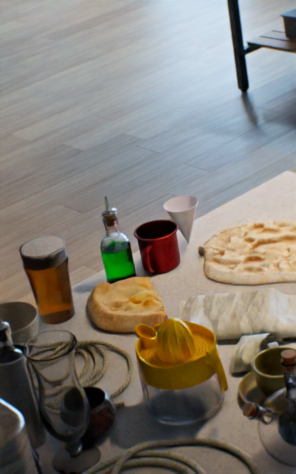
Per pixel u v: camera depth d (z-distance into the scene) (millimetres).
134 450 1670
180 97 5730
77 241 4427
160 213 4534
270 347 1793
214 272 2128
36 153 5354
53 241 2052
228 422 1726
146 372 1707
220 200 4552
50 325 2079
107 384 1873
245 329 1911
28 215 4726
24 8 7908
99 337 2013
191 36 6652
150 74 6140
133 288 2104
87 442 1738
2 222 4705
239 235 2247
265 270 2098
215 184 4700
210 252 2200
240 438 1685
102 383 1879
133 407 1802
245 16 6843
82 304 2131
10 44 7134
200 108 5540
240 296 2001
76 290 2184
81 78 6274
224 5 7139
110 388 1861
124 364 1920
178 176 4837
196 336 1772
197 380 1693
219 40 6492
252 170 4767
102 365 1928
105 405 1723
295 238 2209
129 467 1666
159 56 6406
